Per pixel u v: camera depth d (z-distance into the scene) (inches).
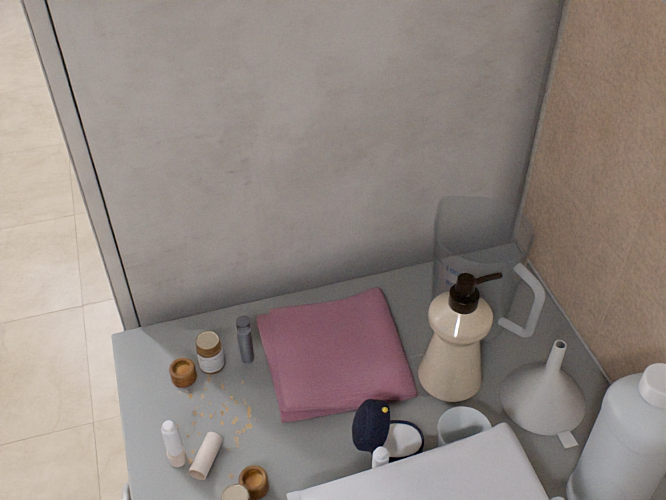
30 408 76.10
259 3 29.06
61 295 86.72
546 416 32.90
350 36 31.19
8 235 93.80
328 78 32.27
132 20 28.08
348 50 31.62
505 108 36.31
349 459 32.43
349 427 33.53
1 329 83.31
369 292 37.98
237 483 31.71
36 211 96.85
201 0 28.32
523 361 35.94
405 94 34.02
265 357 36.27
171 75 30.07
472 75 34.38
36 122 110.46
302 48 30.93
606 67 30.34
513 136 37.72
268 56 30.73
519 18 32.99
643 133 28.95
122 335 37.31
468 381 33.27
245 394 34.81
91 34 28.00
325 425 33.62
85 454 72.41
